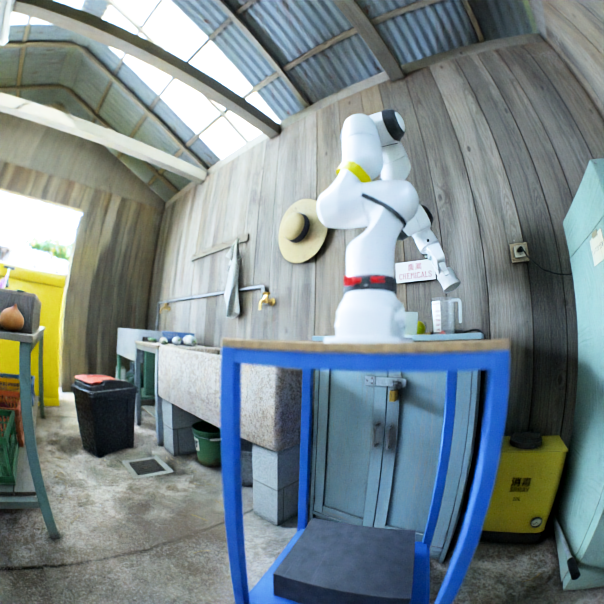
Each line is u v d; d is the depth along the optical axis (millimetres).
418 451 750
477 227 1072
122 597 331
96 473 1003
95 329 2712
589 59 440
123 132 2608
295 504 991
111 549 522
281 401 965
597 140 638
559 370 752
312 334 1580
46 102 1960
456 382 659
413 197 560
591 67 465
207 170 2865
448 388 663
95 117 2341
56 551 379
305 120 1918
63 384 2288
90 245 2714
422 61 1314
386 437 791
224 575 556
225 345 465
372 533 576
